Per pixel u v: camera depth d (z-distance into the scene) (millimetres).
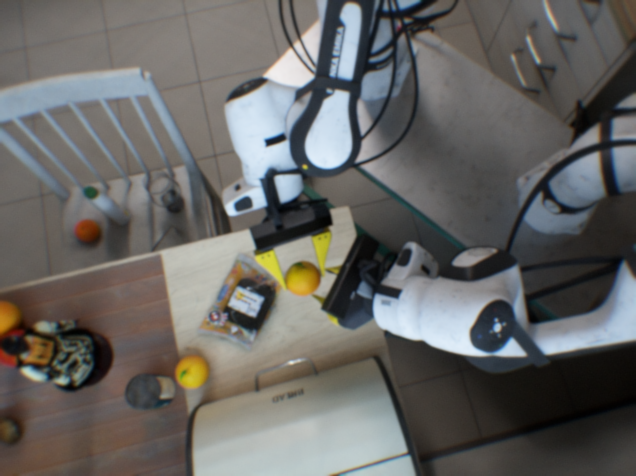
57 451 1062
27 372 894
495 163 1292
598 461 1138
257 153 780
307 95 774
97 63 2156
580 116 1084
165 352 1114
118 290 1150
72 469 1052
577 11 1392
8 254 1940
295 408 957
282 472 886
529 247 1234
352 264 746
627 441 1248
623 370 1821
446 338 657
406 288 719
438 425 1774
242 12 2221
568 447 1348
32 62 2158
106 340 1114
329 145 700
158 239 1479
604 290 1897
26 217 1978
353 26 664
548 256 1228
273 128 771
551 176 686
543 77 1637
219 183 2013
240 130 767
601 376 1815
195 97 2113
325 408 946
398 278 742
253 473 887
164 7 2229
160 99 1235
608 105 1494
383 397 944
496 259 707
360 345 1118
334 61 671
